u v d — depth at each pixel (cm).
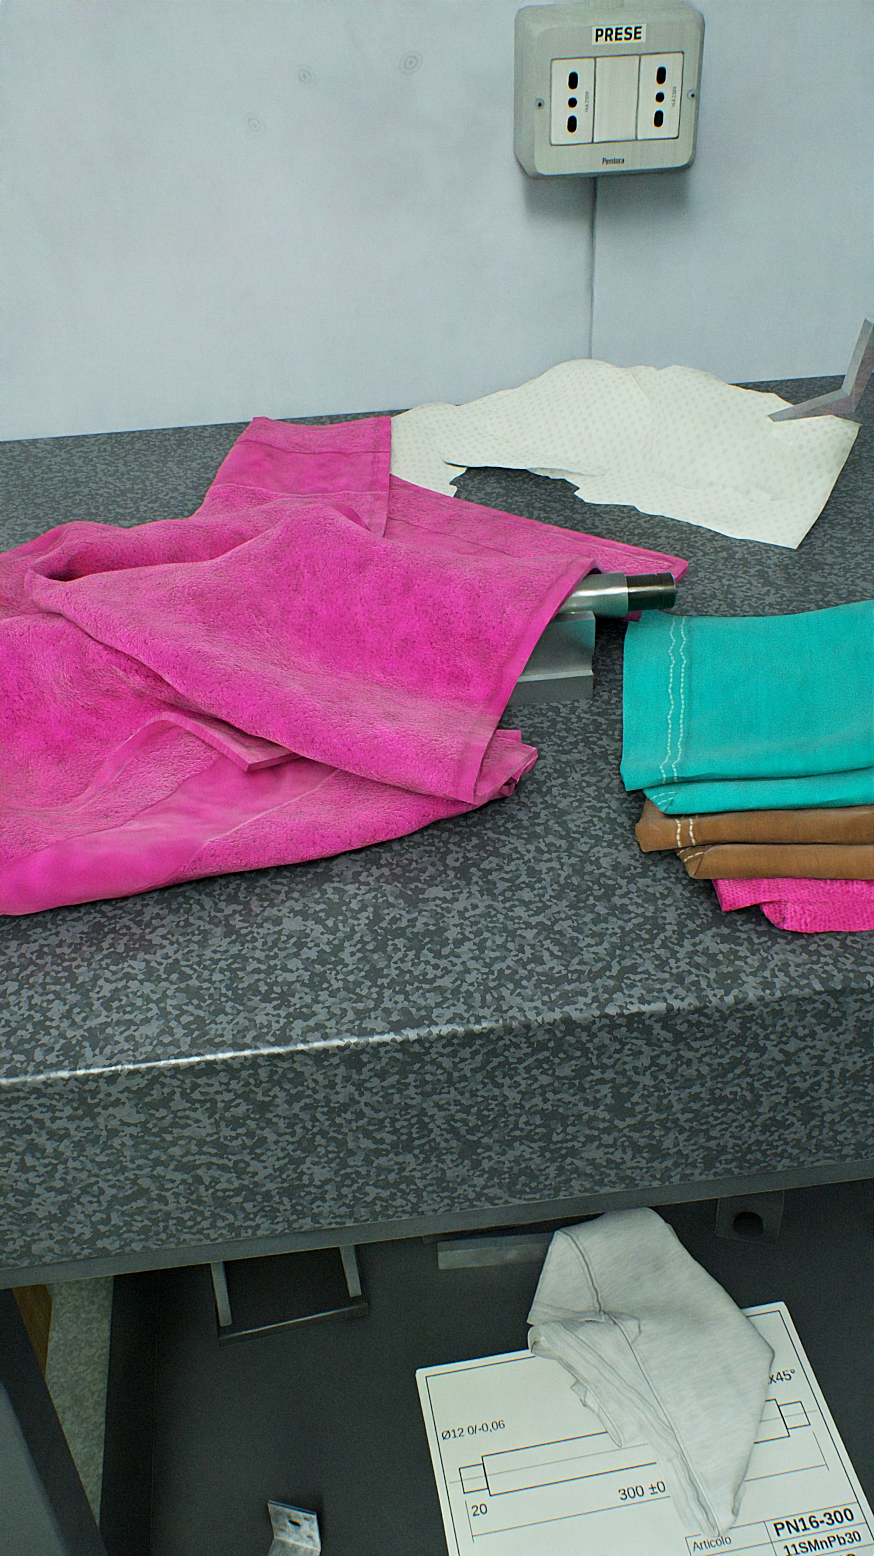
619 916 51.9
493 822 56.4
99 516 78.5
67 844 52.1
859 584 70.4
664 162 82.7
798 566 72.0
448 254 89.2
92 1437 127.9
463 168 86.2
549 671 62.5
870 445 83.0
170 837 52.9
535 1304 114.4
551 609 60.4
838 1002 49.4
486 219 88.2
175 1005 49.0
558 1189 53.6
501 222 88.4
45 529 77.5
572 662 62.4
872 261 93.0
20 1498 69.2
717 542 74.2
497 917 52.0
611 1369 107.8
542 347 93.6
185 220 85.9
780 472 76.3
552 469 81.2
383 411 88.9
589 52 78.7
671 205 89.2
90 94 81.2
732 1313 111.6
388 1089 49.1
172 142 83.3
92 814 55.5
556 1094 50.3
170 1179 50.4
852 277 93.5
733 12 83.0
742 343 95.2
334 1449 105.7
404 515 76.7
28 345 89.2
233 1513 102.1
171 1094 47.8
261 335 90.7
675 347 94.7
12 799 56.5
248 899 53.2
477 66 83.0
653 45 78.9
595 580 62.2
